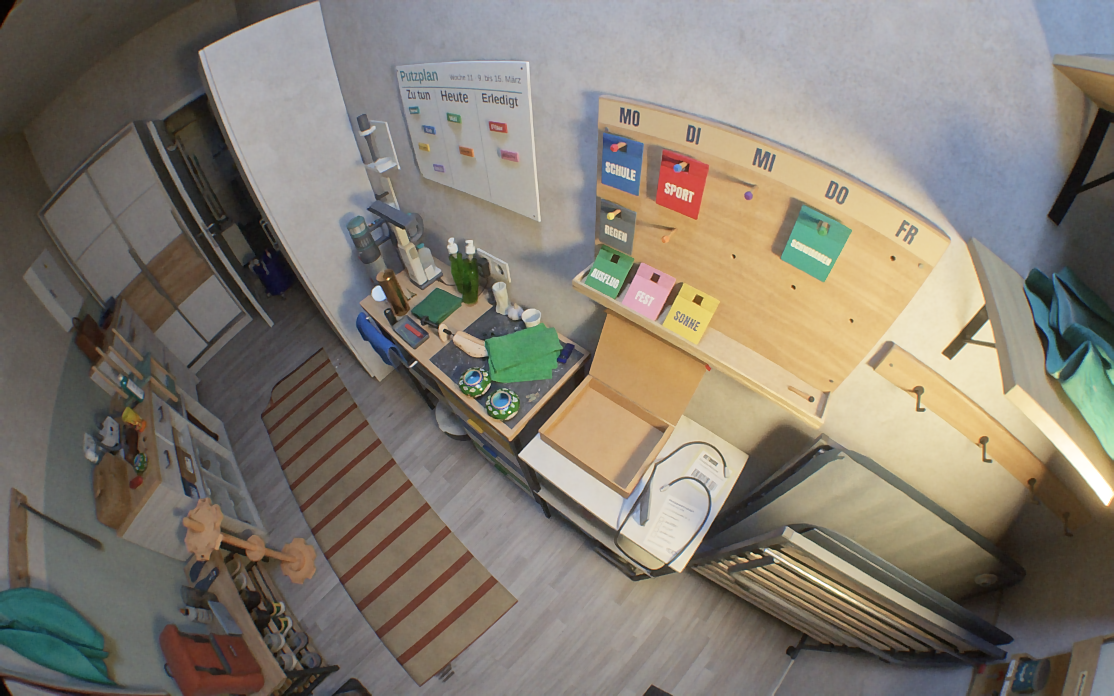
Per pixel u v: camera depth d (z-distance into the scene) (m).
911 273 0.385
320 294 1.508
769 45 0.336
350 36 0.795
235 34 0.559
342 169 1.282
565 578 1.481
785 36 0.313
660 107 0.500
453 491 1.729
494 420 1.019
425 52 0.699
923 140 0.280
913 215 0.340
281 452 1.787
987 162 0.225
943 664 0.373
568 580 1.475
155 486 0.766
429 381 1.585
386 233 1.454
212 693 0.439
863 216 0.394
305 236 1.299
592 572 1.498
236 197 3.163
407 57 0.744
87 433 0.654
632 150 0.561
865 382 0.575
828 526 0.720
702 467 0.946
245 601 0.997
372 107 1.015
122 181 0.982
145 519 0.717
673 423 0.955
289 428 1.892
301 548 1.436
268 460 1.747
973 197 0.267
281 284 2.569
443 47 0.659
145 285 1.457
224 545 1.084
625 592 1.436
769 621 1.289
